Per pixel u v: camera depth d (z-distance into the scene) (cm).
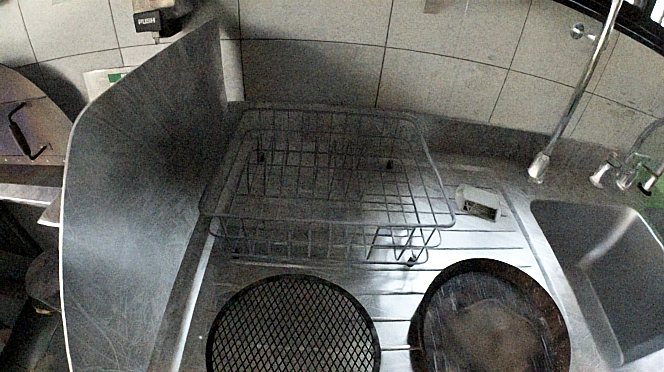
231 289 42.3
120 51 54.6
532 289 42.5
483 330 38.5
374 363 35.1
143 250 32.5
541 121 65.5
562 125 55.5
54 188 62.7
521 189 63.8
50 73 55.5
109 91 23.8
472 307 41.5
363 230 49.4
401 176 64.8
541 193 63.3
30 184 62.5
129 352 27.5
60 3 43.9
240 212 53.9
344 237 51.3
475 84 60.3
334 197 58.5
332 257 48.1
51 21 46.3
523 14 47.7
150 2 41.7
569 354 32.3
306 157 67.4
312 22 52.7
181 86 39.8
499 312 40.6
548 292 43.6
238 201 55.7
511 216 57.6
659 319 47.5
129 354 27.5
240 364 34.2
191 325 37.3
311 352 36.3
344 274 45.8
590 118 63.1
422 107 65.4
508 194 62.0
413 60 57.6
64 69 55.4
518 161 72.9
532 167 65.5
